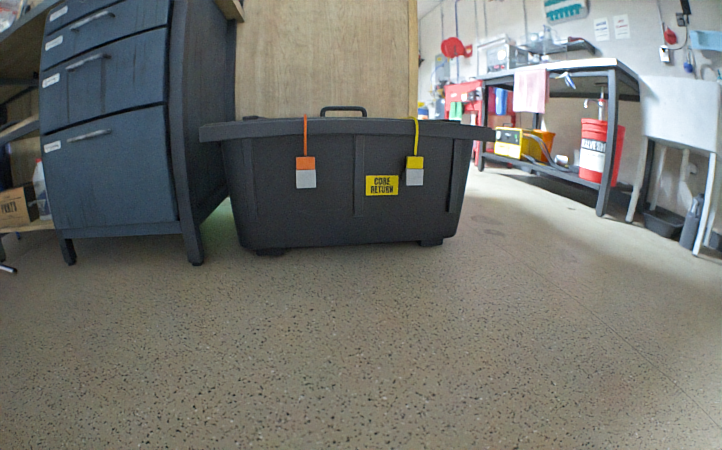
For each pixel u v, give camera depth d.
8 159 0.803
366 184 0.713
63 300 0.454
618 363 0.315
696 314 0.330
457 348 0.437
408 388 0.363
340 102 1.187
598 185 1.154
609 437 0.194
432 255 0.788
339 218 0.743
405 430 0.294
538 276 0.648
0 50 0.282
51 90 0.414
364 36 1.093
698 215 0.647
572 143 1.957
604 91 1.385
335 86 1.159
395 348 0.447
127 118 0.511
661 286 0.497
